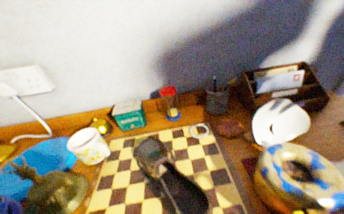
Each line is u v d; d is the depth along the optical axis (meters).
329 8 0.473
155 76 0.541
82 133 0.446
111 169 0.417
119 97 0.576
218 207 0.303
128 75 0.525
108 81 0.529
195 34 0.469
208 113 0.557
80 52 0.459
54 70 0.482
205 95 0.598
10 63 0.455
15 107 0.548
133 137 0.511
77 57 0.466
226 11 0.439
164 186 0.288
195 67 0.539
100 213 0.327
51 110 0.573
